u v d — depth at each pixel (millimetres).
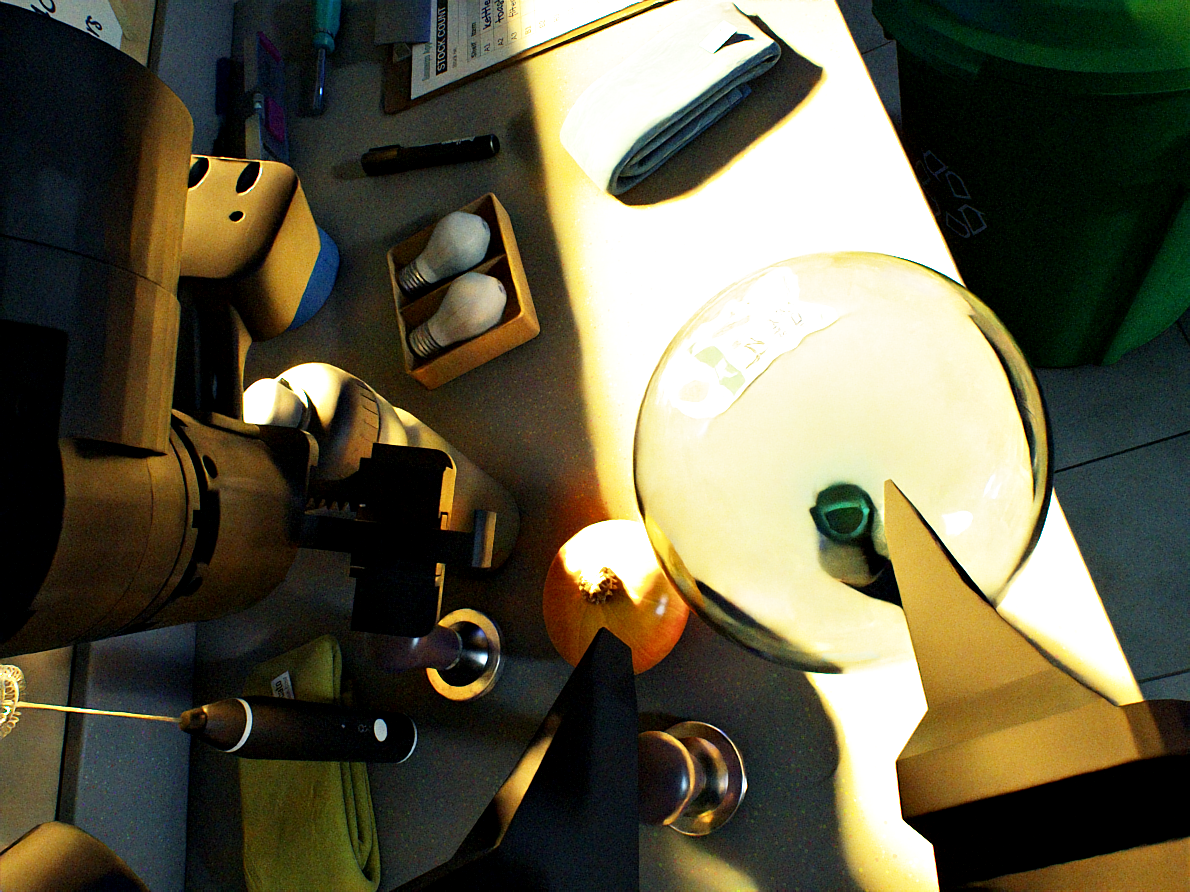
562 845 157
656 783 350
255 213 216
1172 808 64
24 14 135
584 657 184
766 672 443
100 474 144
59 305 136
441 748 501
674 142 586
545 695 487
